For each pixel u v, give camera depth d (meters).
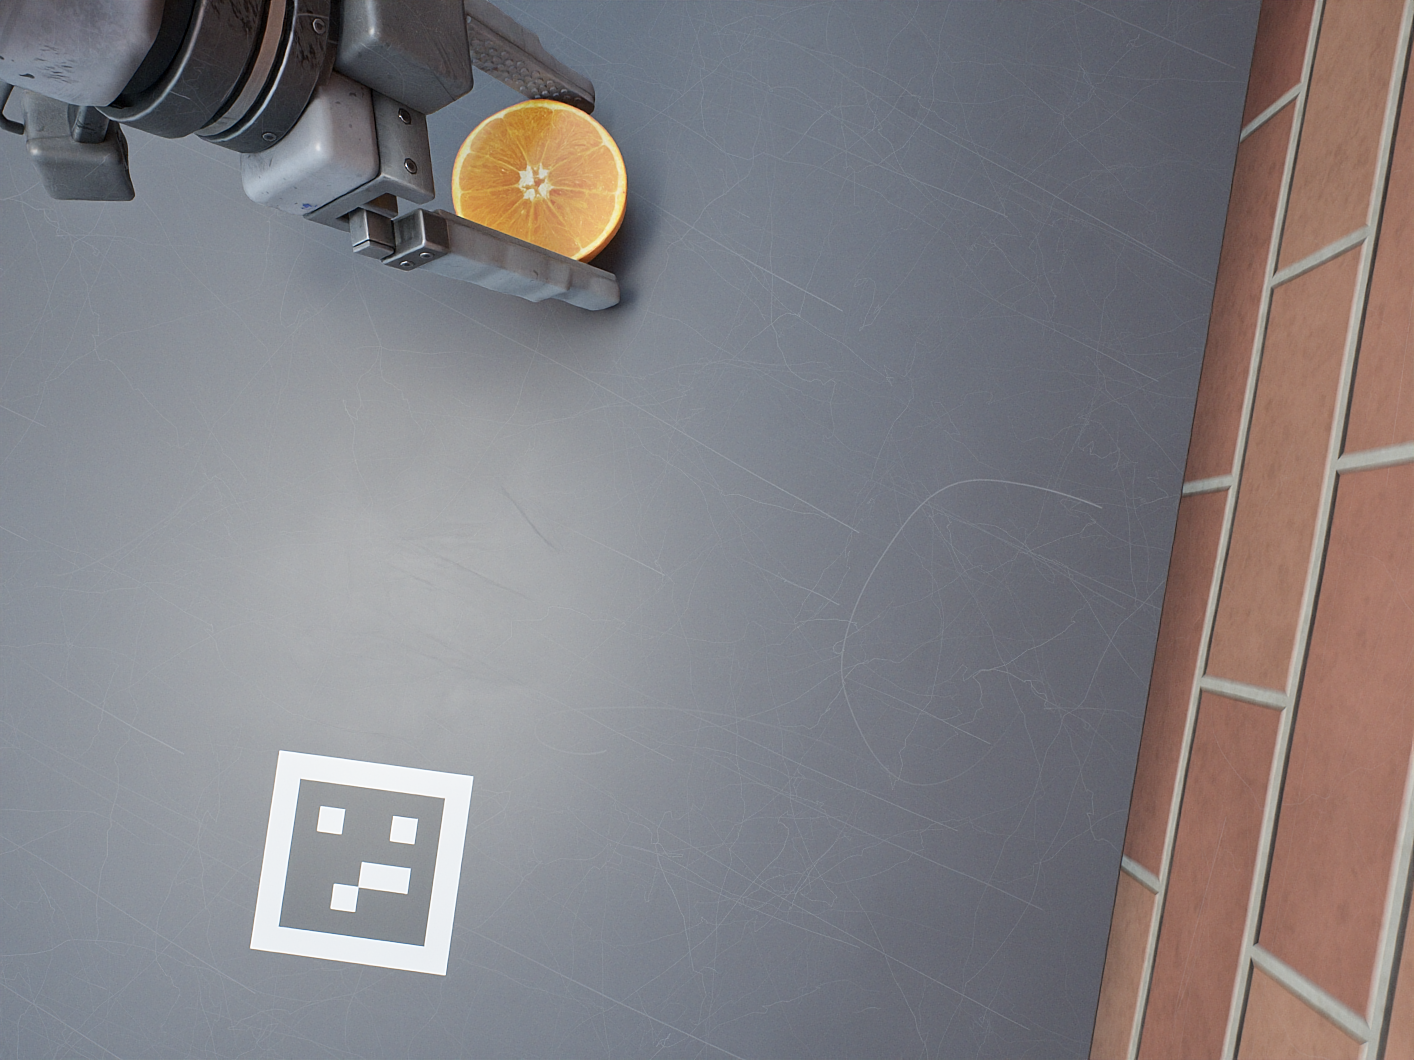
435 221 0.267
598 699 0.365
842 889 0.361
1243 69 0.374
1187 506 0.522
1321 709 0.380
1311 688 0.388
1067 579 0.366
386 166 0.242
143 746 0.366
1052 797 0.362
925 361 0.370
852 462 0.368
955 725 0.364
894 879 0.361
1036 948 0.360
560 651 0.366
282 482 0.370
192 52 0.196
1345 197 0.432
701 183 0.374
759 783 0.363
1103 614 0.365
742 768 0.364
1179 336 0.369
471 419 0.370
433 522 0.369
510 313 0.372
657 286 0.372
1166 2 0.375
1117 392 0.369
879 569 0.367
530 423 0.370
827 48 0.376
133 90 0.209
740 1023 0.360
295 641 0.367
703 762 0.364
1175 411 0.368
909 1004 0.359
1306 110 0.480
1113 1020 0.493
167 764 0.366
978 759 0.363
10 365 0.373
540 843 0.363
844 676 0.365
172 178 0.375
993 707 0.364
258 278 0.373
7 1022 0.362
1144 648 0.364
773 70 0.375
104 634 0.368
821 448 0.369
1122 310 0.370
